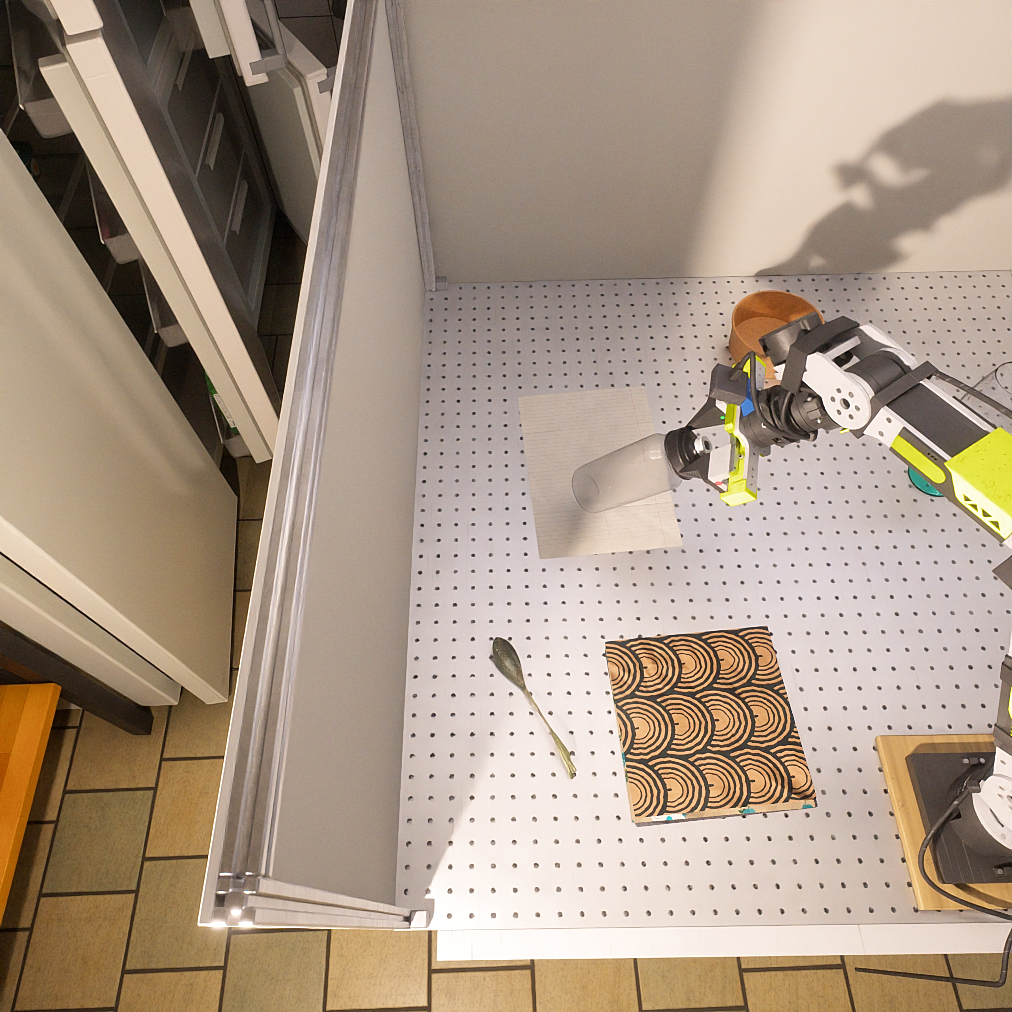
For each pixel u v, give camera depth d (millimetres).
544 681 996
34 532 1032
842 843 893
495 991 1472
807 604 1043
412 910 852
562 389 1237
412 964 1497
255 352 1839
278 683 395
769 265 1335
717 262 1327
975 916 853
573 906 865
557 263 1325
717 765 936
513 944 850
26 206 1117
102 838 1623
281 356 2288
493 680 998
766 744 947
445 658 1014
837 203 1222
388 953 1507
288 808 464
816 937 848
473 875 883
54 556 1074
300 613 428
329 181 595
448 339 1296
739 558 1079
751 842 895
